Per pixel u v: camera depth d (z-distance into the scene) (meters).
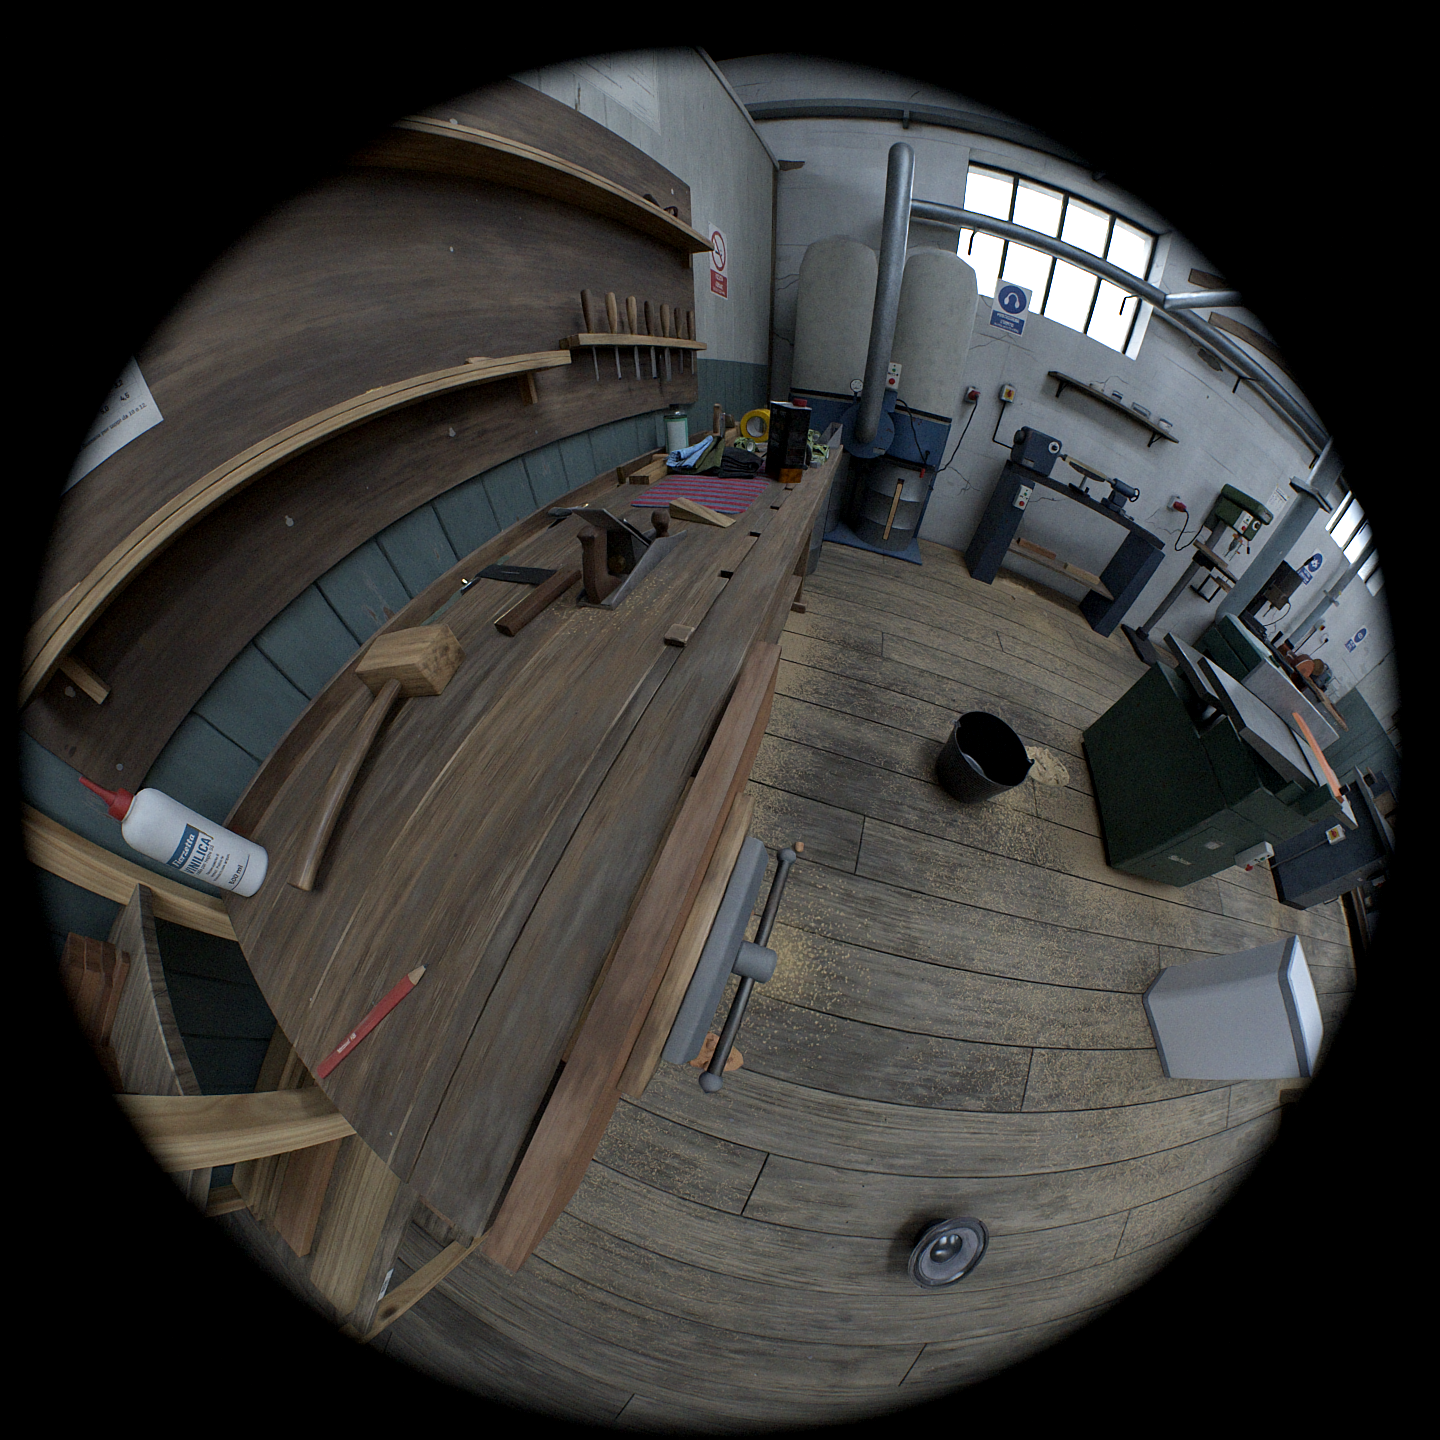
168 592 0.132
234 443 0.138
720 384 1.326
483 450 0.528
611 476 0.899
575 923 0.229
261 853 0.225
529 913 0.232
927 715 1.408
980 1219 0.316
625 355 0.722
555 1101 0.128
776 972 0.896
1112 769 1.024
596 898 0.240
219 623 0.215
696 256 0.690
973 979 0.817
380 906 0.223
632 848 0.262
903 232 0.537
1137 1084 0.435
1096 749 1.151
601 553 0.396
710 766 0.246
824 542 2.351
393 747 0.322
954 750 1.080
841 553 2.251
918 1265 0.271
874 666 1.580
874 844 1.103
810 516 0.627
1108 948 0.764
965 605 1.929
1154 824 0.737
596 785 0.293
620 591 0.435
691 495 0.689
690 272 0.708
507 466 0.615
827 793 1.218
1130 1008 0.611
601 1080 0.137
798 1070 0.732
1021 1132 0.495
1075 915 0.865
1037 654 1.676
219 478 0.121
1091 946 0.787
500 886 0.242
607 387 0.737
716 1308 0.281
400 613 0.493
